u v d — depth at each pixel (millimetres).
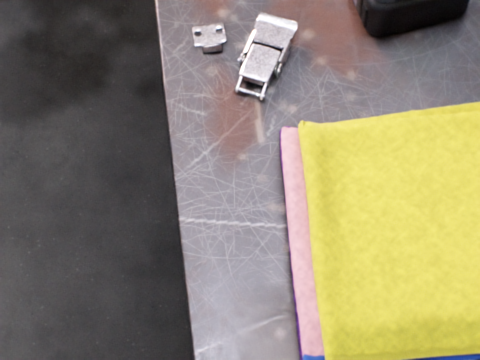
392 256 763
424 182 785
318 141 790
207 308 775
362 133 801
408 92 844
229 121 835
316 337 745
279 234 797
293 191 782
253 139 829
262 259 789
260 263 788
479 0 877
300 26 869
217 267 787
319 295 749
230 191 811
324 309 744
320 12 874
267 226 800
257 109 839
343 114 836
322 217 768
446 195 781
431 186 784
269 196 809
